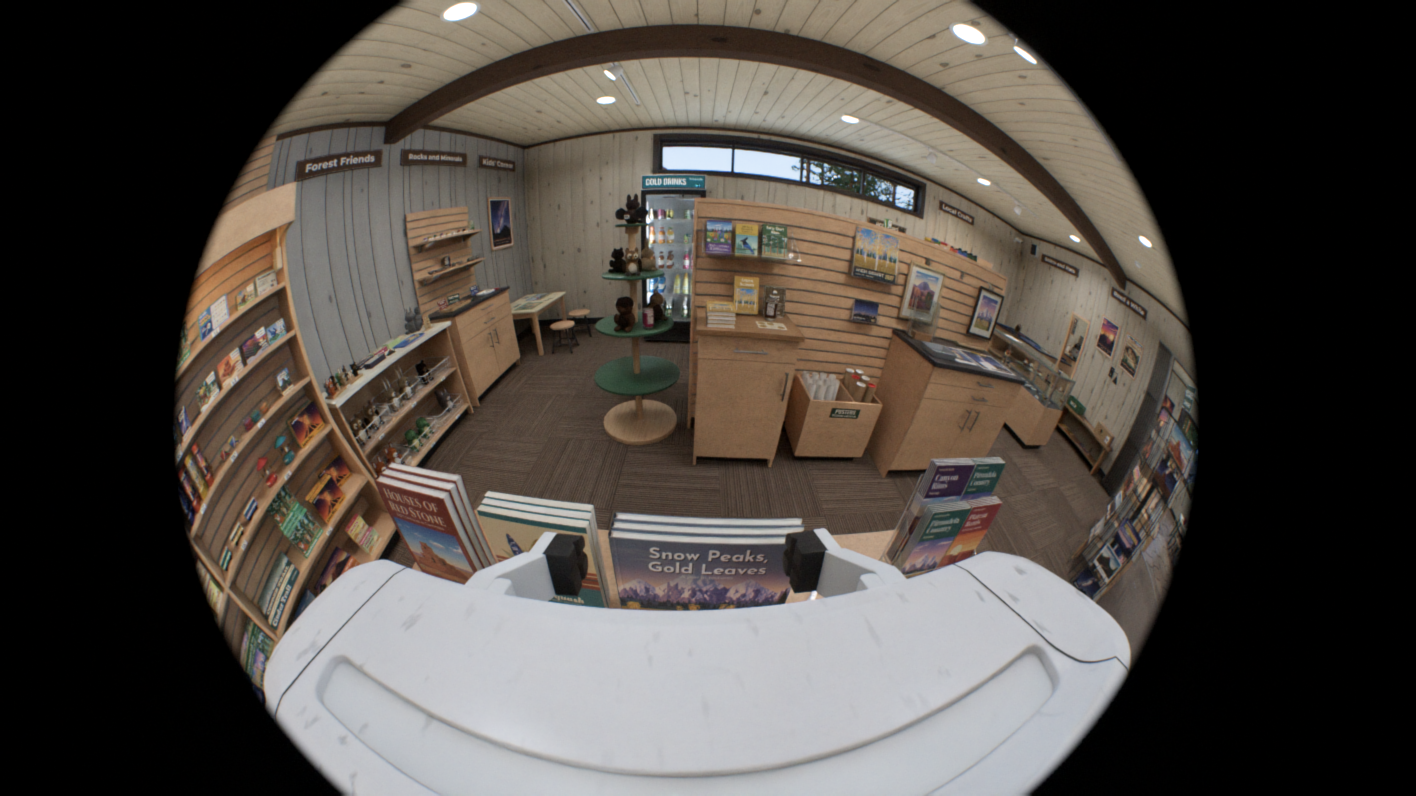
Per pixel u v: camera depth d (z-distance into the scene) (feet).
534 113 5.839
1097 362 5.243
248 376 1.251
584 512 1.440
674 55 2.952
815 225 4.843
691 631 0.173
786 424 7.264
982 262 9.424
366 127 1.971
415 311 5.678
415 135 3.690
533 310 10.089
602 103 6.073
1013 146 2.249
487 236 8.833
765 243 4.922
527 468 6.315
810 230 4.912
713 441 6.159
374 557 3.445
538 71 2.824
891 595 0.181
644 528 1.428
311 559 2.063
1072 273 5.715
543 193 10.505
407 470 1.443
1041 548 3.809
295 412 2.375
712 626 0.177
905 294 5.267
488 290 8.488
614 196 10.766
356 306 4.215
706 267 5.489
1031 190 3.746
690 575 1.443
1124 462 3.425
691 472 6.432
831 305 5.732
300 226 1.767
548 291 13.233
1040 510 4.720
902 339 5.500
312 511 2.717
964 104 2.162
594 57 2.761
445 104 2.767
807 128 7.530
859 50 2.121
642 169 10.076
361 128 1.845
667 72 4.378
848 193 9.946
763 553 1.368
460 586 0.192
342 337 3.967
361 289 4.238
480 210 7.969
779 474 6.408
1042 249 7.394
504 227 9.661
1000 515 4.921
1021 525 4.525
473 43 1.436
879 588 0.196
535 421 7.733
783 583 1.459
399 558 3.973
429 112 2.766
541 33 1.921
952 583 0.172
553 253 12.181
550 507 1.449
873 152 8.142
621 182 10.405
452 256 7.234
